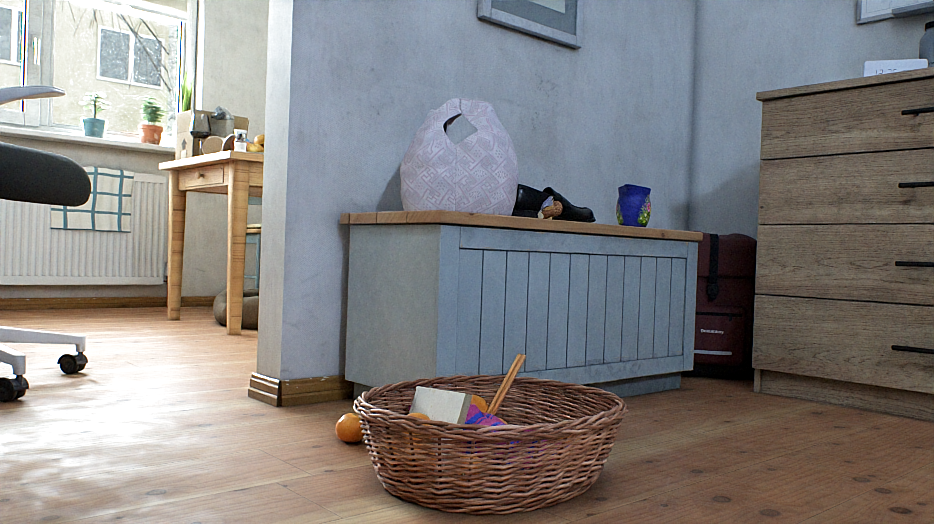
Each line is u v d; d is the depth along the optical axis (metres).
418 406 1.252
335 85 1.801
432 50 1.991
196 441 1.388
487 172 1.689
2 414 1.544
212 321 3.581
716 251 2.355
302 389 1.755
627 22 2.537
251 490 1.120
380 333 1.680
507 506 1.049
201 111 3.445
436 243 1.537
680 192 2.777
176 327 3.268
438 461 1.031
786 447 1.506
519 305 1.687
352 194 1.842
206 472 1.201
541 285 1.733
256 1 4.617
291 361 1.747
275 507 1.051
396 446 1.072
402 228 1.626
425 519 1.025
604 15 2.456
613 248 1.897
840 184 1.961
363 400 1.151
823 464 1.386
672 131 2.731
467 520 1.027
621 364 1.934
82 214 3.909
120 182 4.023
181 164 3.362
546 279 1.743
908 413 1.859
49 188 1.771
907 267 1.838
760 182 2.125
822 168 1.996
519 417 1.415
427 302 1.556
